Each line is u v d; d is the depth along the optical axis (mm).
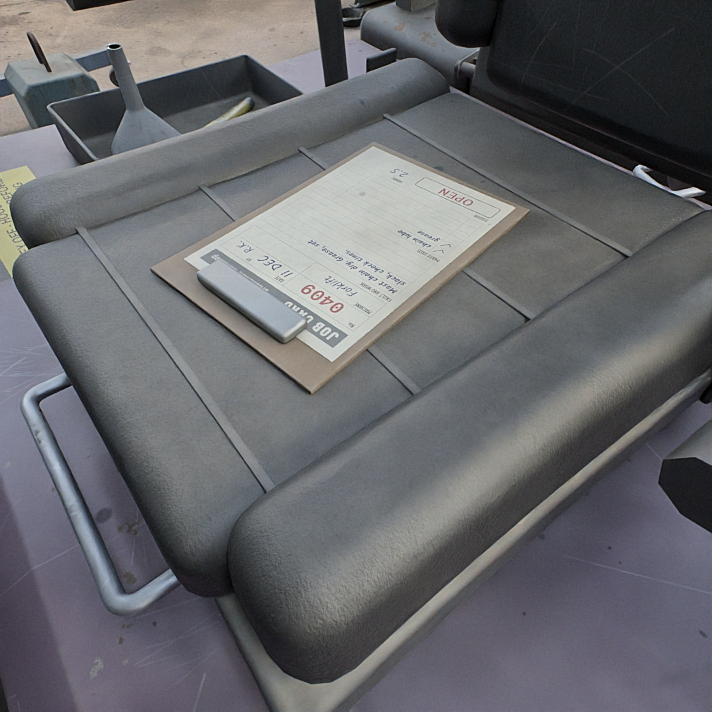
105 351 343
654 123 482
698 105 453
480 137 513
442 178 462
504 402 293
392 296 367
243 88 892
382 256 395
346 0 3992
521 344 326
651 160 559
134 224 430
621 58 484
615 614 382
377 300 365
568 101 533
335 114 524
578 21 502
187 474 286
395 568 247
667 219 424
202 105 867
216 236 414
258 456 292
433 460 270
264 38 3575
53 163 771
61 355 356
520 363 314
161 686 358
